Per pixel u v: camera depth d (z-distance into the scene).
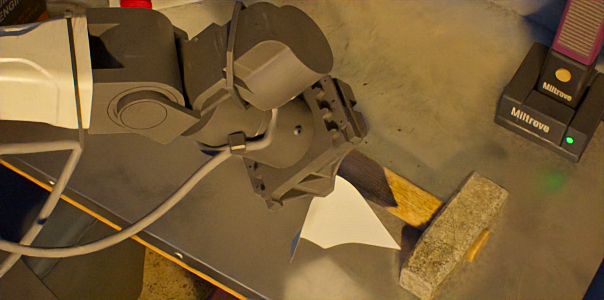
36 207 1.686
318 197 1.089
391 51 1.350
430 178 1.262
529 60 1.287
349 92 0.998
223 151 0.926
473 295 1.190
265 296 1.178
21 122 1.272
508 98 1.260
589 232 1.237
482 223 1.186
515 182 1.265
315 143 0.971
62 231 1.668
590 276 1.209
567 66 1.220
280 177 0.986
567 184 1.267
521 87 1.267
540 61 1.287
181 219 1.219
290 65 0.871
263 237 1.213
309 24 0.905
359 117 0.985
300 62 0.868
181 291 2.139
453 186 1.258
